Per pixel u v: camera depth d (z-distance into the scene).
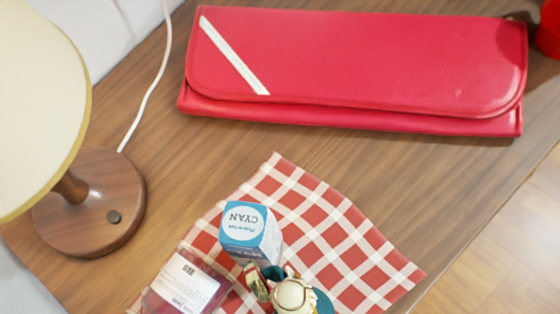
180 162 0.594
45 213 0.570
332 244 0.542
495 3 0.603
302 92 0.561
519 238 1.239
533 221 1.246
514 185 0.537
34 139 0.345
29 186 0.360
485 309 1.201
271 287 0.537
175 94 0.622
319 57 0.572
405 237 0.535
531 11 0.594
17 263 0.770
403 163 0.559
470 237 0.527
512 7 0.599
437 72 0.551
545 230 1.236
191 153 0.595
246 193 0.571
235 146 0.591
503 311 1.194
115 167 0.576
